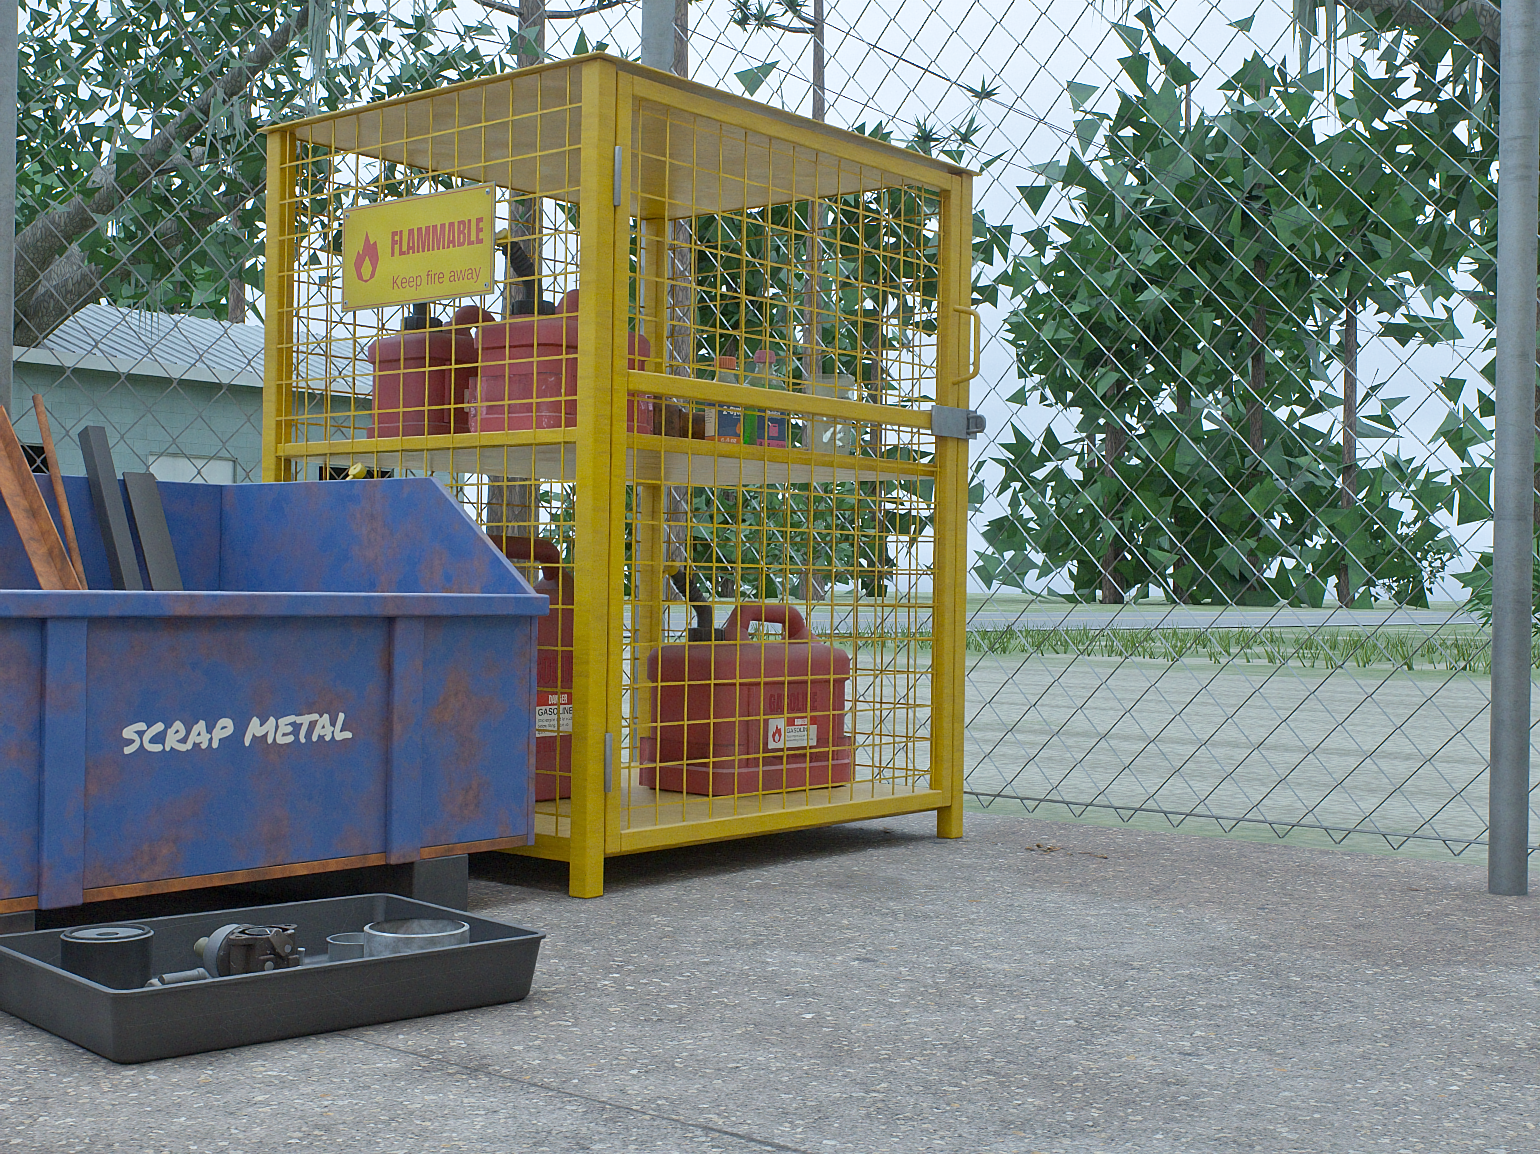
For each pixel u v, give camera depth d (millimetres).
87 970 1611
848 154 2643
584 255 2278
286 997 1546
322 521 2458
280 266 2663
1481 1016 1711
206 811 1878
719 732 2745
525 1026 1614
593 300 2267
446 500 2306
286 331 2672
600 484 2275
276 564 2518
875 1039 1588
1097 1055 1545
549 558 2807
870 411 2689
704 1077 1457
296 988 1550
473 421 2504
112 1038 1463
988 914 2205
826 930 2086
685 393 2389
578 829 2274
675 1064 1495
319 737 1982
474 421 2501
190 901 2208
